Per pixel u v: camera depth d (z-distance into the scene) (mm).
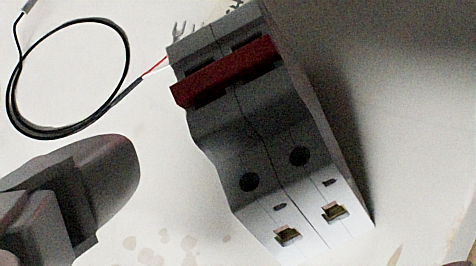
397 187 285
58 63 411
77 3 431
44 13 440
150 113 361
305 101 257
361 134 304
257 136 256
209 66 253
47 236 185
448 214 270
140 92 371
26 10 426
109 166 223
